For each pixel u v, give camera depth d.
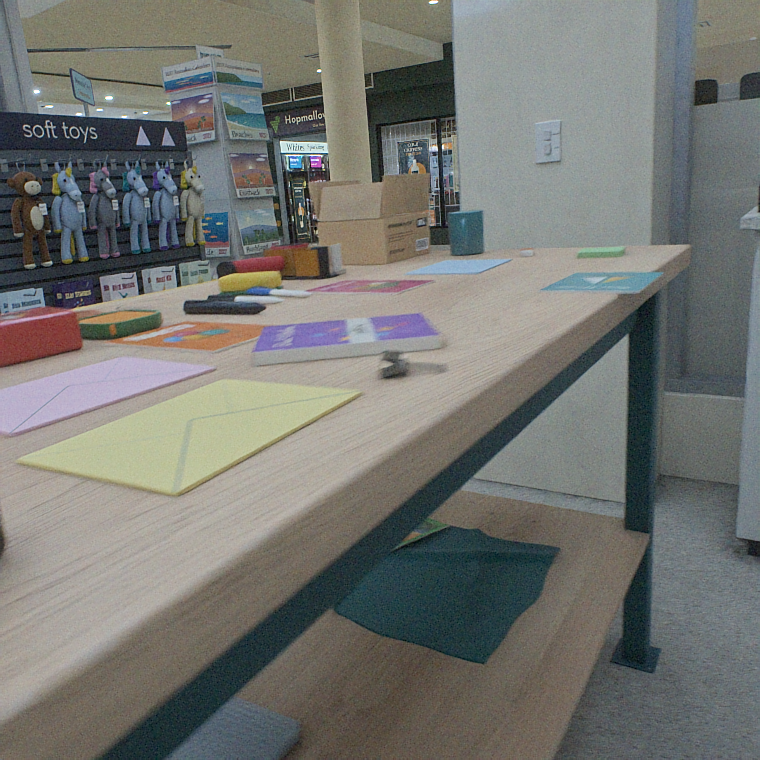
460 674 1.050
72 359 0.704
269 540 0.305
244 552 0.292
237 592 0.289
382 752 0.916
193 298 1.101
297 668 1.092
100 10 7.349
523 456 2.389
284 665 1.102
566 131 2.035
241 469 0.378
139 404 0.521
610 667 1.502
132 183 2.622
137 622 0.247
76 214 2.420
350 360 0.607
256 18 8.158
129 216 2.764
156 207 2.751
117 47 9.040
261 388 0.528
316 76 12.385
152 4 7.280
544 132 2.053
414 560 1.378
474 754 0.901
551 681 1.021
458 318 0.762
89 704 0.230
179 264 2.944
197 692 0.378
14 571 0.287
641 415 1.361
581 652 1.078
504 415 0.538
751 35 13.107
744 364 2.403
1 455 0.431
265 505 0.331
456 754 0.903
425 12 9.500
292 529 0.318
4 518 0.339
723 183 2.293
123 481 0.367
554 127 2.041
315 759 0.913
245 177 3.586
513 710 0.971
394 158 19.216
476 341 0.643
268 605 0.307
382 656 1.105
